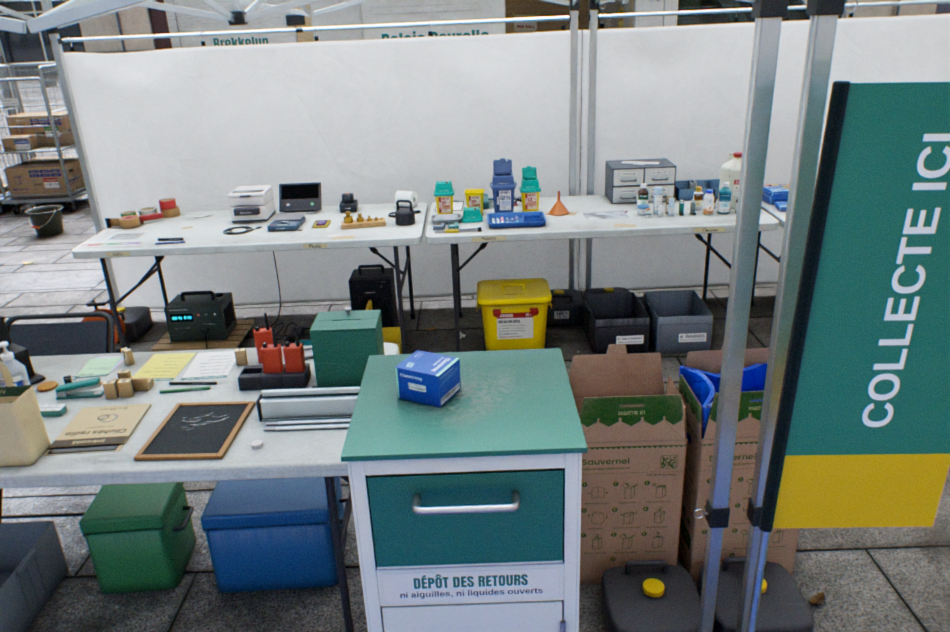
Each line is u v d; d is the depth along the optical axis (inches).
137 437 83.20
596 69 169.98
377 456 52.01
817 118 60.88
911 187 54.10
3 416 76.38
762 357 99.59
